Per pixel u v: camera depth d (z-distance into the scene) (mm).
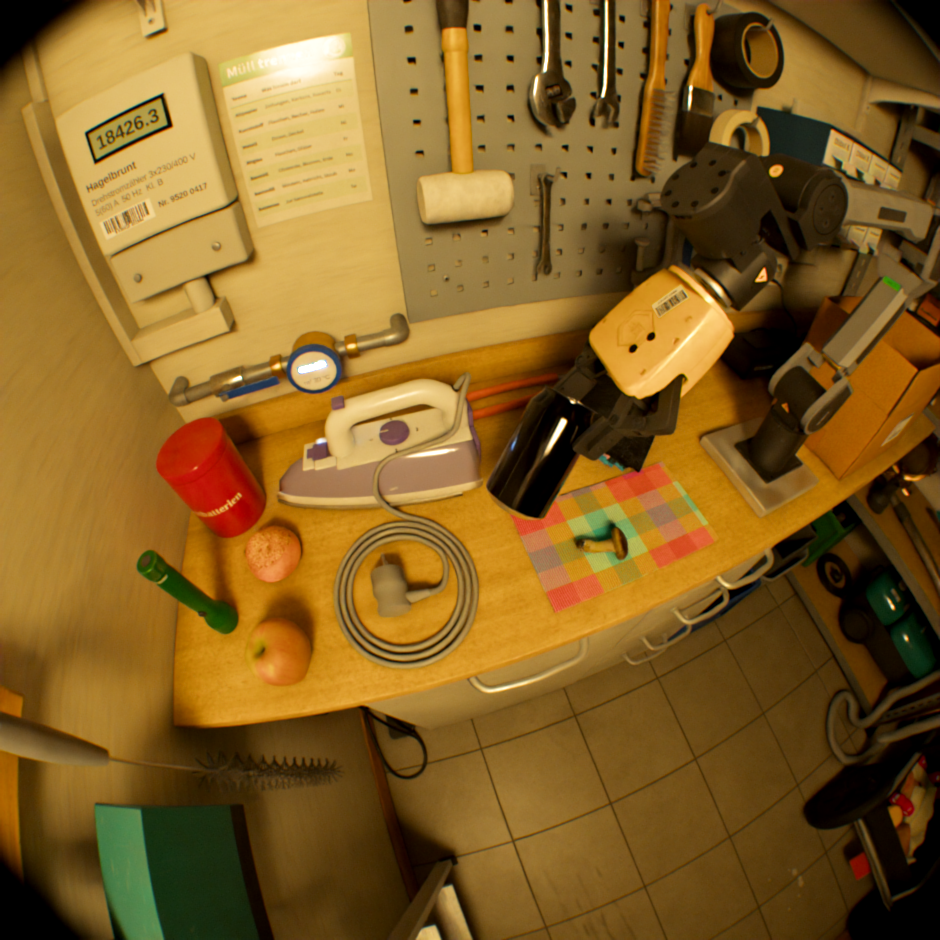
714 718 962
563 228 492
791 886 522
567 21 273
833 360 358
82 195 225
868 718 750
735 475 488
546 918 617
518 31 278
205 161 269
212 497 409
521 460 343
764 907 503
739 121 341
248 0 184
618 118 380
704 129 369
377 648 373
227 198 310
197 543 461
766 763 827
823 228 198
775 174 200
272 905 263
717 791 806
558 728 1006
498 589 420
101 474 316
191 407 524
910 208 186
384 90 303
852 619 927
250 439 589
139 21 145
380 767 924
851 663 895
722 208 192
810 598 1083
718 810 765
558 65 295
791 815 688
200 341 459
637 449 516
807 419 383
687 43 297
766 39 250
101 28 126
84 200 230
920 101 237
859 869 414
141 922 88
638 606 396
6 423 186
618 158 425
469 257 490
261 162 330
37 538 206
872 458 498
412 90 323
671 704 1015
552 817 828
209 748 343
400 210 416
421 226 440
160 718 288
